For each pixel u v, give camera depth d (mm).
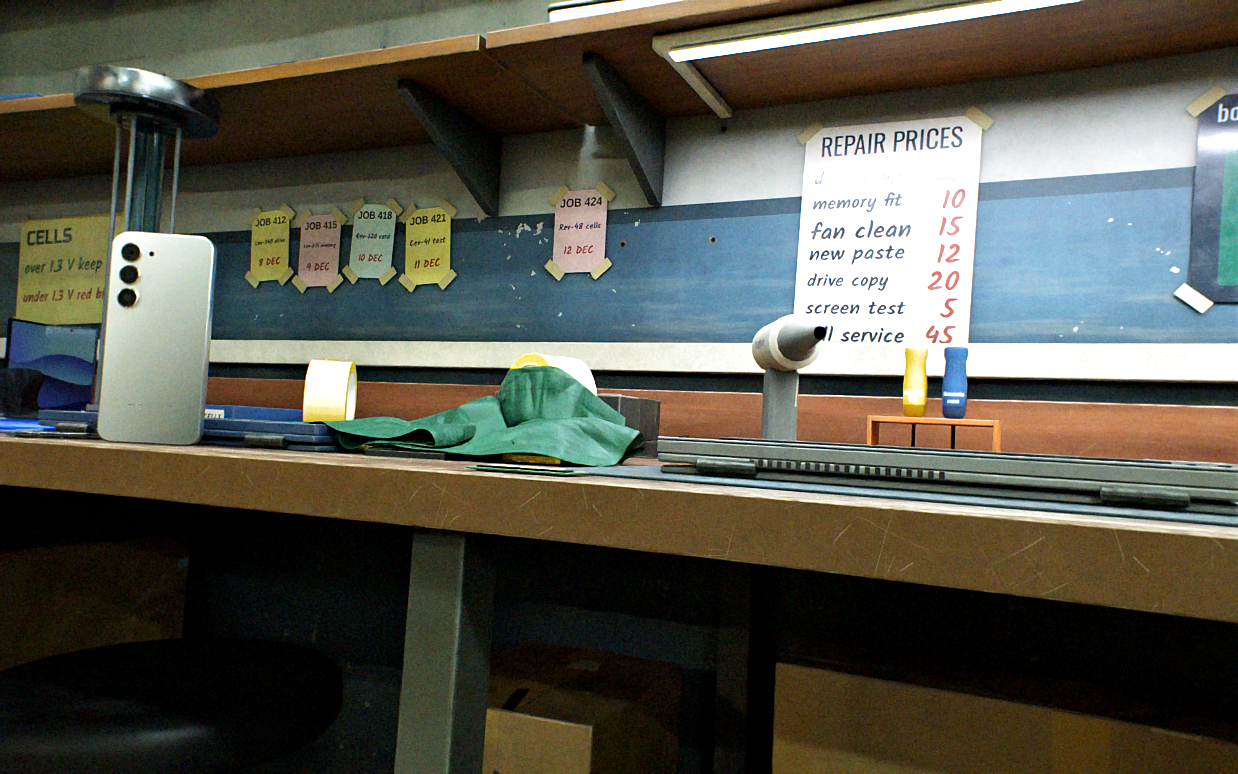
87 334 1495
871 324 1109
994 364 1029
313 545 1462
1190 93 991
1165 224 991
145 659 940
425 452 665
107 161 1634
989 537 394
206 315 713
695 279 1215
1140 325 994
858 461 540
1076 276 1023
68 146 1559
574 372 884
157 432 707
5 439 688
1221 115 975
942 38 969
